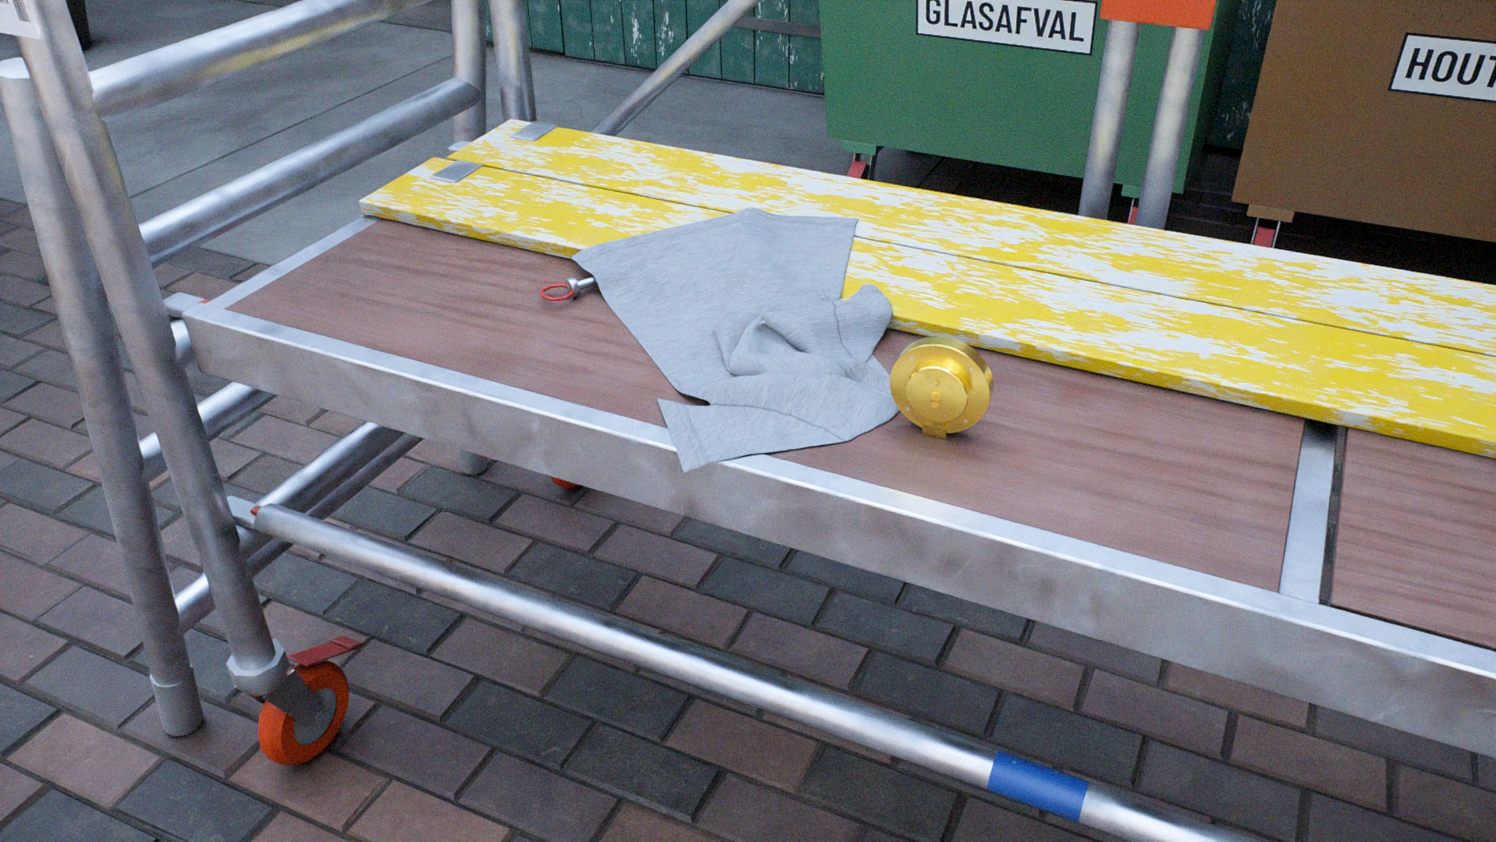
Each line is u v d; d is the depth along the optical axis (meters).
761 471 1.022
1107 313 1.210
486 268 1.354
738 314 1.204
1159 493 0.996
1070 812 1.082
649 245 1.350
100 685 1.817
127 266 1.216
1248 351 1.146
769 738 1.721
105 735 1.735
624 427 1.080
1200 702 1.772
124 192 1.193
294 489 1.526
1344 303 1.225
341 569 2.041
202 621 1.929
